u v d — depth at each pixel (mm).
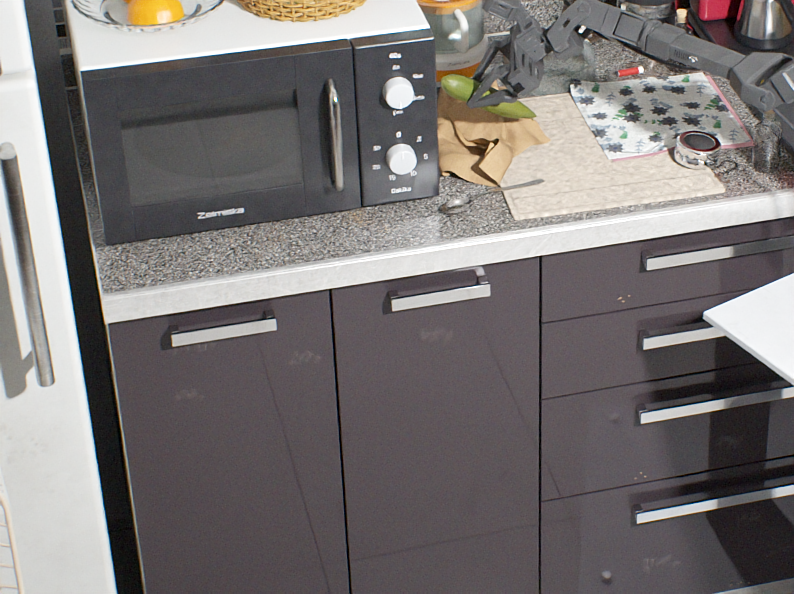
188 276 2598
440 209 2738
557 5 3186
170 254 2642
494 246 2677
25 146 2358
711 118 2949
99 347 3321
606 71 3079
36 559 2697
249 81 2561
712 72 2588
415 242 2667
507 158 2799
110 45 2573
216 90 2555
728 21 3155
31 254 2373
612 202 2746
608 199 2753
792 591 3343
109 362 2988
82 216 3177
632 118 2941
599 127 2918
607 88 3019
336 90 2581
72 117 2953
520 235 2682
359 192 2700
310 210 2694
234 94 2566
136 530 2842
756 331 2615
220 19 2638
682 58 2607
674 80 3048
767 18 3047
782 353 2574
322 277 2626
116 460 3458
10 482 2616
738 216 2766
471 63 3019
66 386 2559
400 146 2669
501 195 2769
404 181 2711
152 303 2574
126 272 2605
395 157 2662
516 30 2705
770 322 2632
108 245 2660
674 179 2798
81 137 2903
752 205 2763
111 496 3497
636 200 2751
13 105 2325
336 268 2625
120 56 2548
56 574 2721
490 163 2780
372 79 2610
